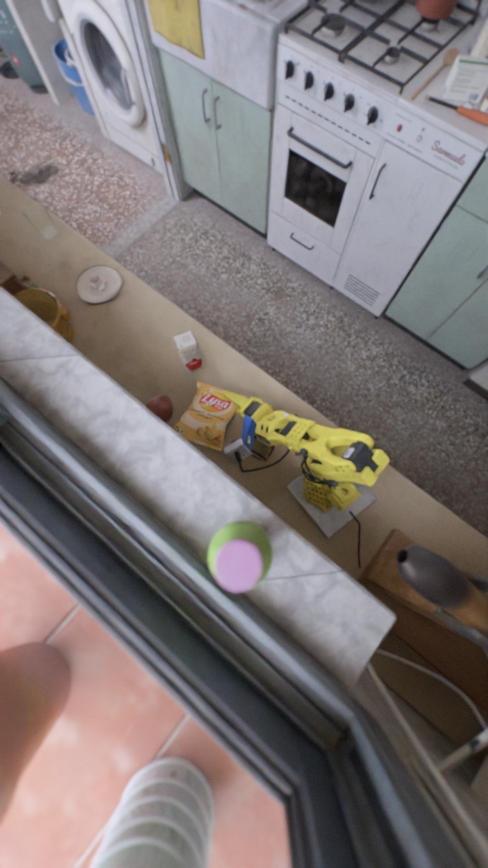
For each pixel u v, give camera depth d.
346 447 0.472
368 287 1.588
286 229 1.645
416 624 0.562
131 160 2.040
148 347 0.725
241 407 0.554
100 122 2.009
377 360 1.697
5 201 0.828
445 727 0.547
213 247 1.874
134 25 1.268
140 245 1.874
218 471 0.333
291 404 0.693
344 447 0.477
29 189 1.975
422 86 0.958
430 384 1.664
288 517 0.633
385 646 0.577
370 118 1.024
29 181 1.990
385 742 0.238
